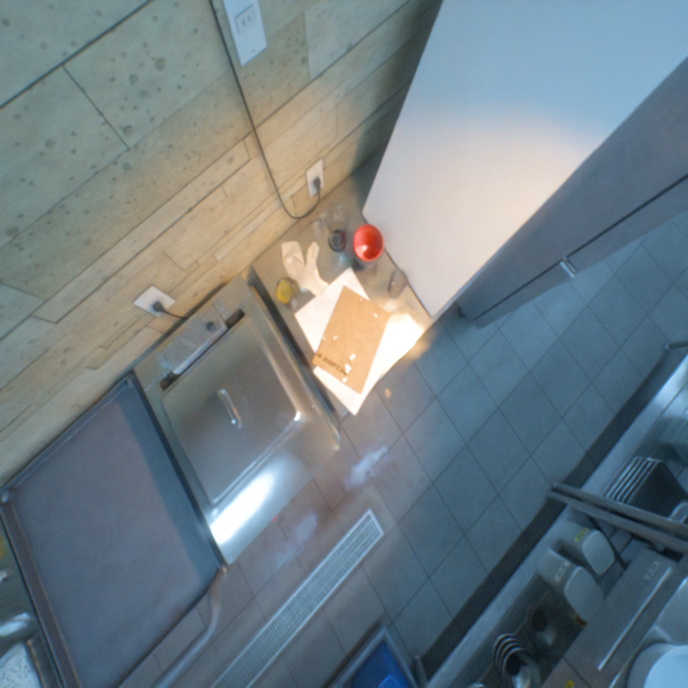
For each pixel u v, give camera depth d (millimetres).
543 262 1123
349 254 1140
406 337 1084
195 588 939
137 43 469
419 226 966
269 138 785
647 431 1620
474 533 1704
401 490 1744
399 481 1752
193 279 964
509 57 616
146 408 1009
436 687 1406
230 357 905
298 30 645
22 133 447
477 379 1856
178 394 886
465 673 1416
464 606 1641
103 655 907
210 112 631
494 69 644
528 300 1294
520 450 1783
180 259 859
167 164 642
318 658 1597
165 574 945
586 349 1890
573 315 1929
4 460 911
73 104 466
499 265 1334
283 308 1103
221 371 898
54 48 413
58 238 587
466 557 1683
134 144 569
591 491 1557
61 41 413
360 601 1644
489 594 1651
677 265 1990
